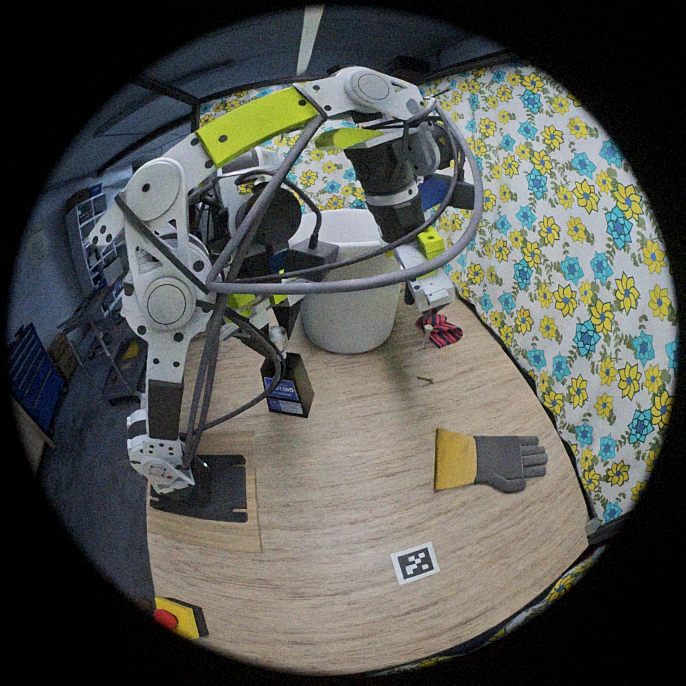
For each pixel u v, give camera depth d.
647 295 0.116
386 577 0.235
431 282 0.245
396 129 0.183
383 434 0.442
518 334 0.543
